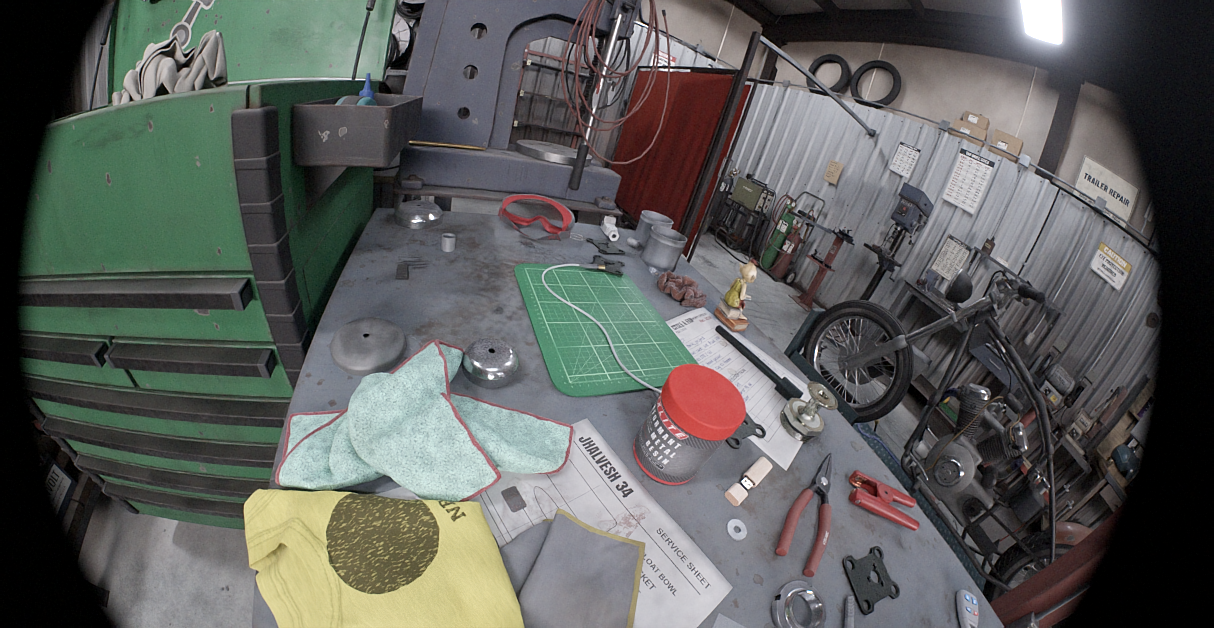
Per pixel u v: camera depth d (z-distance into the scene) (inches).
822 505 11.39
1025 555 18.23
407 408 9.63
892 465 52.10
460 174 31.43
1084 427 29.76
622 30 29.35
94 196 4.63
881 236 112.24
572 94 145.66
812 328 67.12
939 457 37.35
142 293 7.28
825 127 131.00
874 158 110.48
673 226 112.33
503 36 26.94
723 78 86.20
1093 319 34.36
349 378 11.57
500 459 9.70
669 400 10.46
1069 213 40.42
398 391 9.72
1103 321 30.80
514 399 13.38
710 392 10.89
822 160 135.47
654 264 28.29
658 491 11.33
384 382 9.67
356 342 12.31
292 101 9.83
